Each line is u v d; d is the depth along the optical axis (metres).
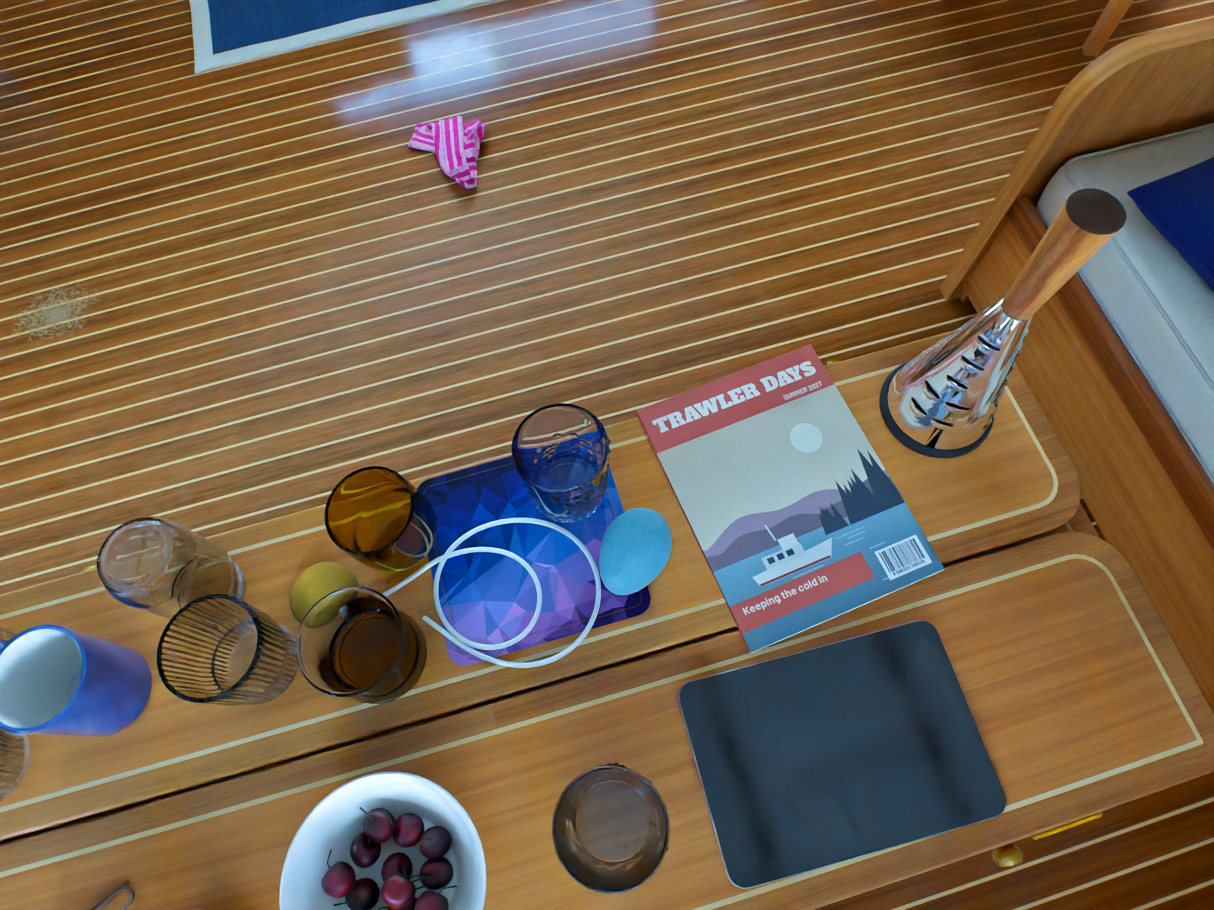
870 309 1.632
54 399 1.639
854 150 1.805
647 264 1.704
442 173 1.835
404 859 0.575
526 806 0.610
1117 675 0.627
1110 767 0.600
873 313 1.628
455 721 0.638
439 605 0.671
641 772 0.616
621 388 1.585
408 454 1.549
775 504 0.694
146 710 0.652
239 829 0.612
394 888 0.548
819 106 1.865
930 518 0.687
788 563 0.672
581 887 0.585
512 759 0.624
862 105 1.860
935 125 1.825
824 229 1.719
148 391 1.636
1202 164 1.145
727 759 0.610
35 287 1.761
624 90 1.914
